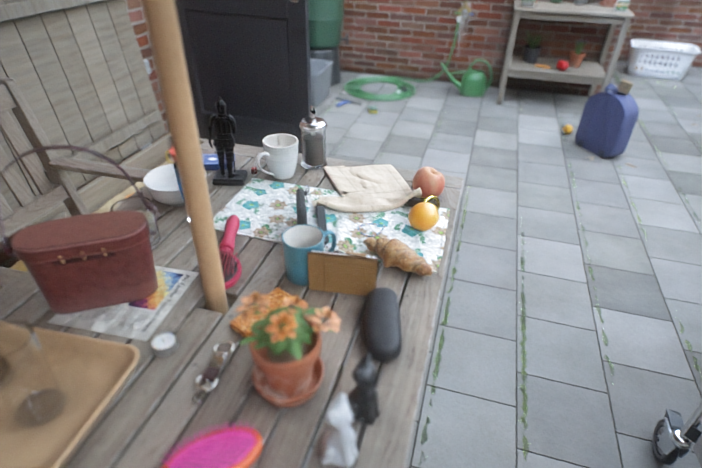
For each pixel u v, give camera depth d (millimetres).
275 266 975
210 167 1312
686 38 4948
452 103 4002
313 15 3936
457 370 1688
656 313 1953
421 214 1043
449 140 3363
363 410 670
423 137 3397
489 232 2414
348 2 4349
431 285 935
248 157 1391
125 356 751
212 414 690
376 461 637
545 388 1634
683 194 2781
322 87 3892
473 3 4072
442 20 4211
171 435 663
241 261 986
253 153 1412
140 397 712
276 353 649
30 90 1900
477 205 2632
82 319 841
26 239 778
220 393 720
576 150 3264
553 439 1478
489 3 4039
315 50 4137
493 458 1422
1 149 1404
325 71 3866
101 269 818
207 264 815
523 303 1982
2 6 1752
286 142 1295
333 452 615
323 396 719
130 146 2427
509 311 1942
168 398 711
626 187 2838
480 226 2458
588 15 3500
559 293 2041
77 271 805
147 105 2520
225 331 824
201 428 672
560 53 4095
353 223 1106
